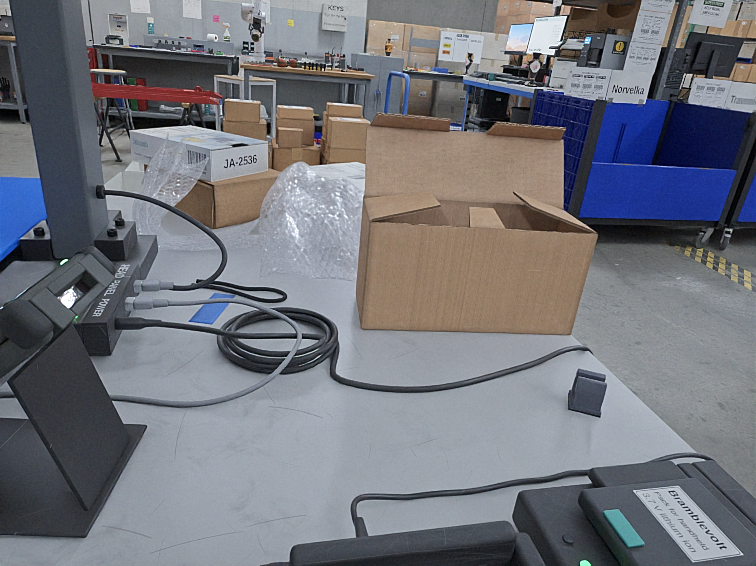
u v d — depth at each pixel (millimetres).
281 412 393
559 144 577
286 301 561
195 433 364
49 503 295
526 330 538
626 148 4214
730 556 258
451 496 332
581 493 291
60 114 464
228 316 520
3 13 5633
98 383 324
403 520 312
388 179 549
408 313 516
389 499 320
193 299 547
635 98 4052
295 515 308
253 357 431
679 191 3522
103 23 6321
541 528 282
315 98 7169
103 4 6244
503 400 431
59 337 297
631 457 381
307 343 486
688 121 3979
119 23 6128
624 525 268
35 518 285
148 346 459
